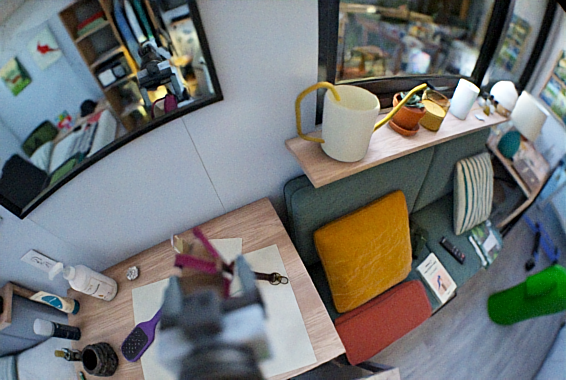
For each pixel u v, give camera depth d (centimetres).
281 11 22.1
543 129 54.3
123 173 37.3
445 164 67.6
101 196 38.9
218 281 27.4
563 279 38.4
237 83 31.7
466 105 40.9
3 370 55.2
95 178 34.9
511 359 77.3
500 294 90.3
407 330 69.4
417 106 38.0
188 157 41.3
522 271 100.6
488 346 88.6
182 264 26.5
